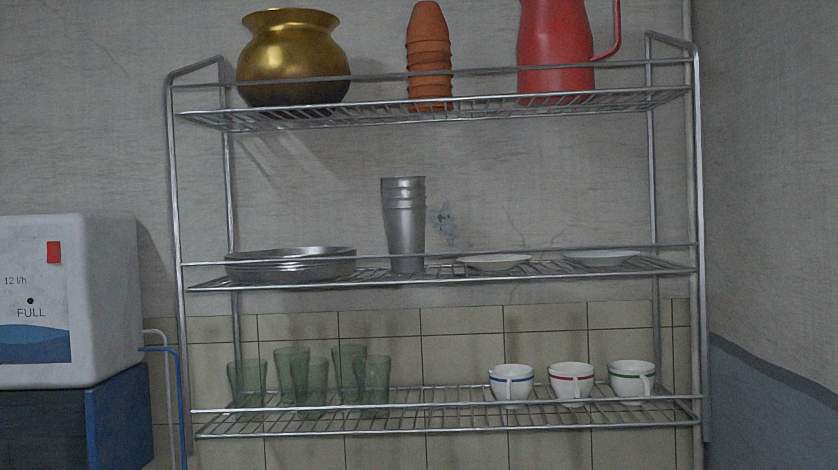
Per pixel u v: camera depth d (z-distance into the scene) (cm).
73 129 125.3
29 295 105.8
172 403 125.9
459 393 117.4
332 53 104.3
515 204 121.9
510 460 123.3
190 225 125.1
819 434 81.6
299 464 125.3
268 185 124.0
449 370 123.0
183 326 99.9
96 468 106.7
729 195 105.9
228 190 122.6
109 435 110.6
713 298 114.5
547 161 121.3
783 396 90.5
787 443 89.9
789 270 87.5
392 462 124.4
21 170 126.1
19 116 125.7
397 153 122.6
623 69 119.9
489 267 105.0
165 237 125.4
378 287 123.9
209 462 126.1
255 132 123.7
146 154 124.8
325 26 106.8
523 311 121.9
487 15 120.6
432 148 122.2
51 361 106.2
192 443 100.9
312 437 124.9
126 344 117.6
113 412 112.2
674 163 120.2
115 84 124.5
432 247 123.0
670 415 121.5
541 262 117.0
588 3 119.6
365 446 124.5
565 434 122.6
